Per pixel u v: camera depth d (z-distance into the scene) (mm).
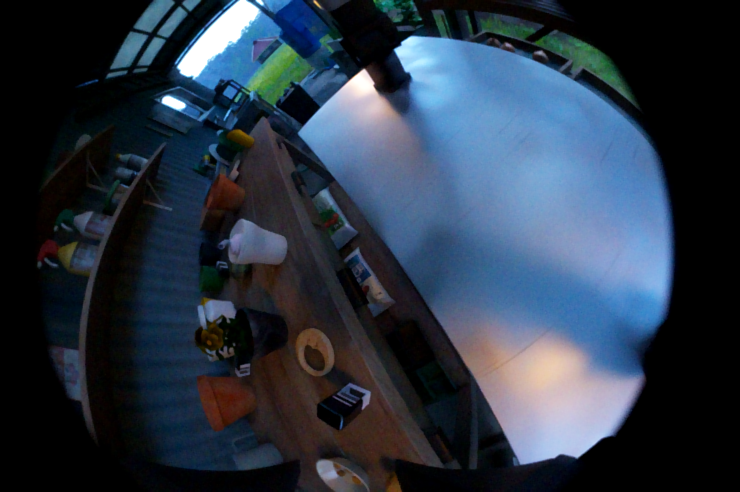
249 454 266
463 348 128
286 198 355
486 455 371
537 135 105
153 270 398
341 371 211
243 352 242
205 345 176
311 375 237
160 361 271
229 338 211
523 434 63
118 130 338
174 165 691
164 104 769
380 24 105
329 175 1148
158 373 247
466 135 155
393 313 807
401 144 201
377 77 206
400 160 199
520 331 102
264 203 413
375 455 150
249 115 1434
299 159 948
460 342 131
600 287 58
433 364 648
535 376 81
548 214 100
